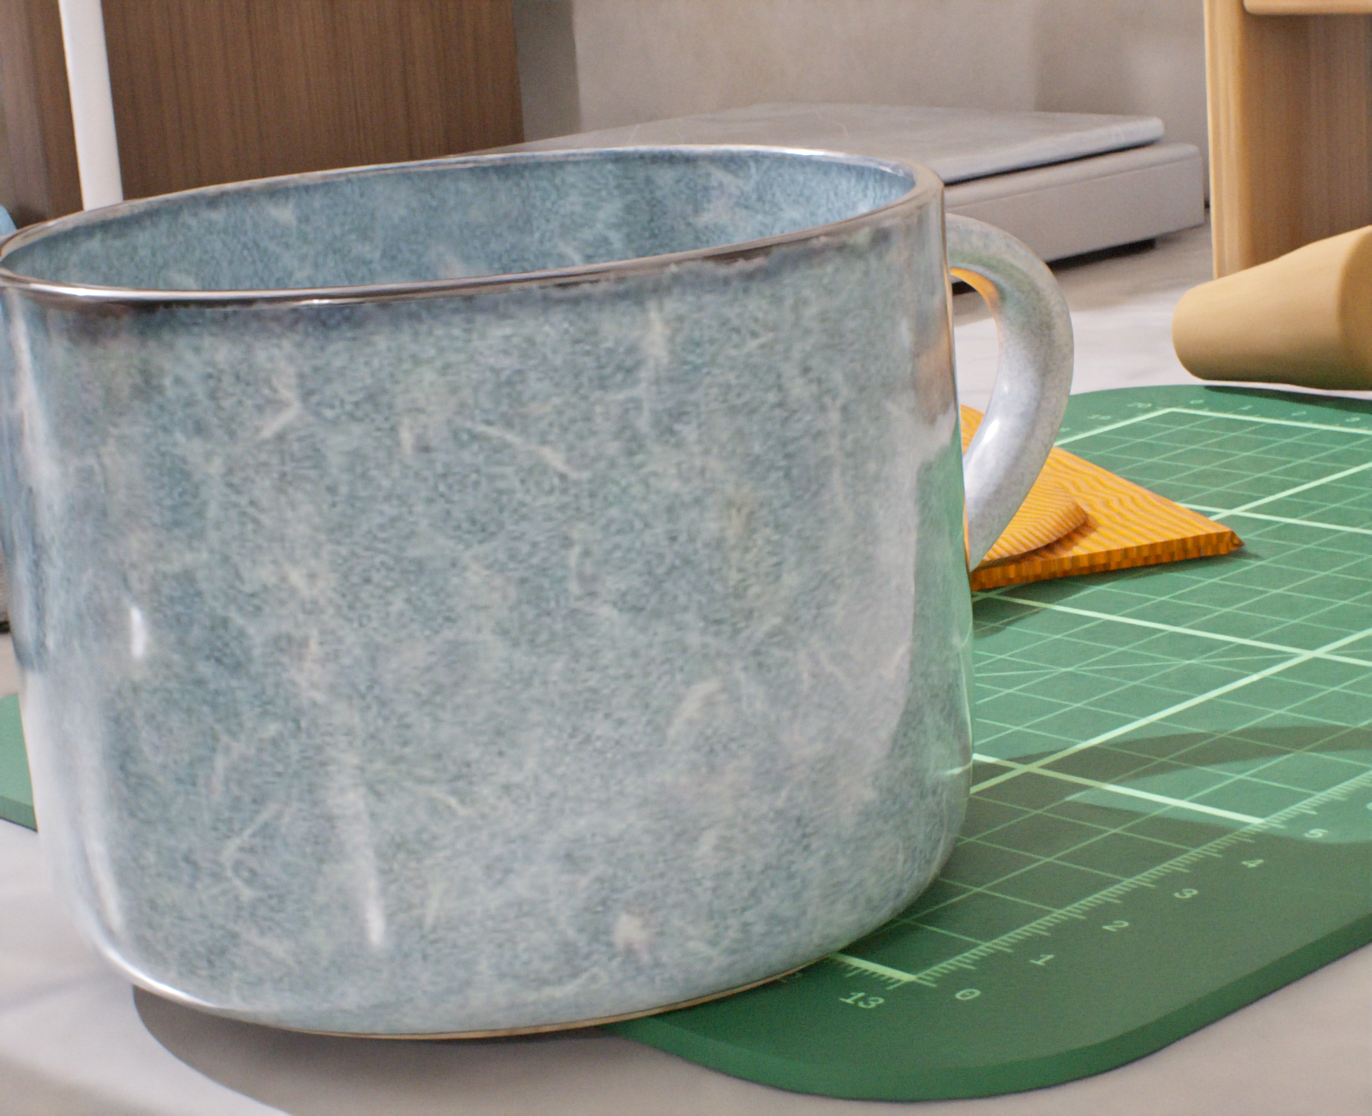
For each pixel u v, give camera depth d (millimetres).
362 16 801
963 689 288
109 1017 289
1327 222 565
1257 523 424
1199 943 278
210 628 258
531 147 707
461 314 248
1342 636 369
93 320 258
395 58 810
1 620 427
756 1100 260
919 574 276
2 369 271
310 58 791
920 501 276
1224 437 477
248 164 781
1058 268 661
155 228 316
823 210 314
